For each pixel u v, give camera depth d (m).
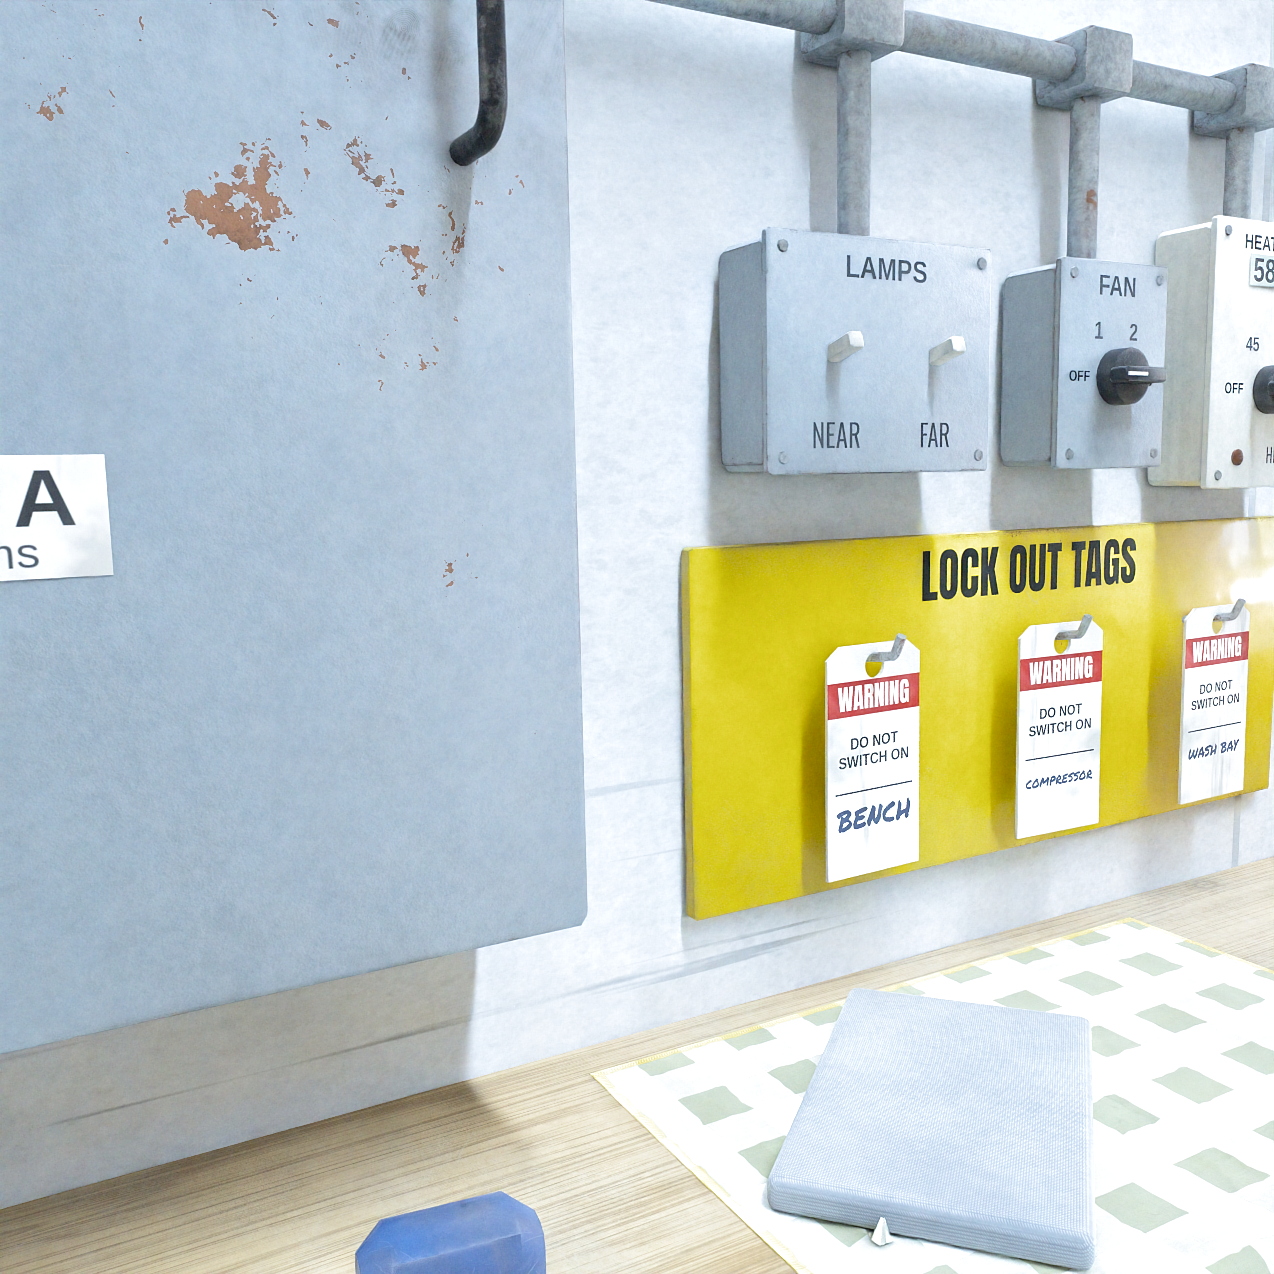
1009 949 0.772
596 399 0.617
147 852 0.415
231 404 0.413
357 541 0.439
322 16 0.414
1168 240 0.794
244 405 0.415
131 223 0.392
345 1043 0.587
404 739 0.456
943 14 0.701
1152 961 0.747
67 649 0.396
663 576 0.648
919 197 0.706
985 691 0.759
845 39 0.622
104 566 0.398
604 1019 0.659
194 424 0.407
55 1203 0.519
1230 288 0.771
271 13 0.406
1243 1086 0.595
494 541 0.465
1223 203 0.809
